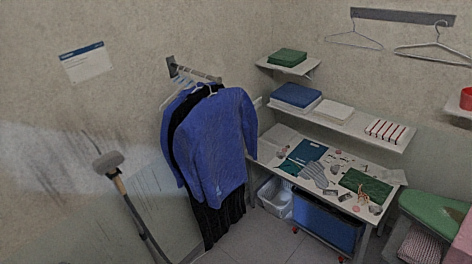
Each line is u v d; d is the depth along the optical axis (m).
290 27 2.155
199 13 1.721
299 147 2.470
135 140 1.688
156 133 1.785
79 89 1.359
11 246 1.370
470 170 1.783
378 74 1.875
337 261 2.386
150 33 1.530
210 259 2.523
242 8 1.971
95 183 1.588
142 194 1.868
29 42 1.156
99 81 1.416
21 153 1.268
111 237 1.798
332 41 1.979
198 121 1.513
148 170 1.837
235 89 1.680
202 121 1.529
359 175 2.106
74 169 1.472
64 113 1.345
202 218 2.094
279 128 2.651
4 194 1.273
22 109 1.215
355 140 2.270
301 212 2.434
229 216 2.404
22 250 1.415
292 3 2.042
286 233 2.649
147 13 1.481
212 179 1.699
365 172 2.160
